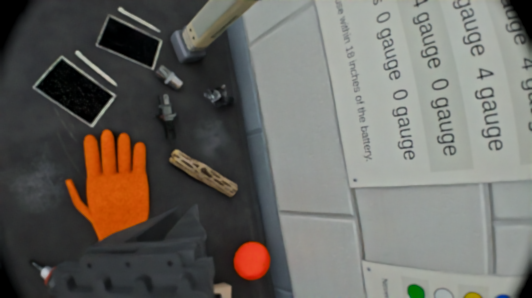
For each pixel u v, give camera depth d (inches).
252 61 23.19
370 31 14.74
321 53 17.75
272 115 22.24
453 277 12.98
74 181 14.31
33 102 13.14
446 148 12.67
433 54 12.44
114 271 4.19
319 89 18.31
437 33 12.10
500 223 11.22
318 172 19.41
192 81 20.61
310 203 20.42
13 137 12.26
